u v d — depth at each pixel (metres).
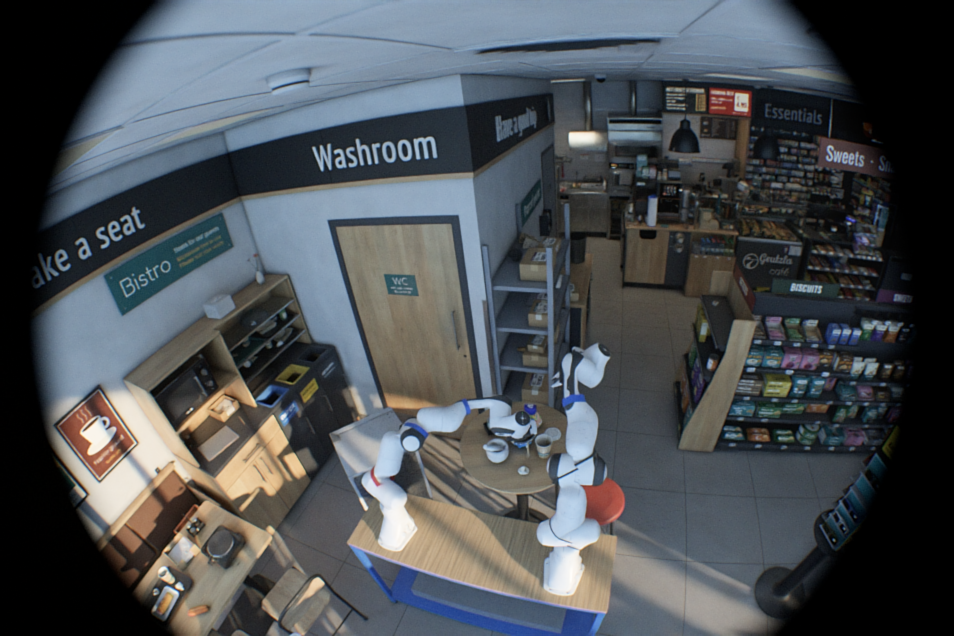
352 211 2.659
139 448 2.147
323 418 3.326
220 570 1.794
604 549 1.651
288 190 2.716
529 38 0.857
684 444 3.031
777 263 4.616
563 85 6.768
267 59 0.575
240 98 0.983
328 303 3.208
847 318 2.339
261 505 2.606
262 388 2.992
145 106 0.577
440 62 1.256
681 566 2.215
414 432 1.620
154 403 1.970
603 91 6.587
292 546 2.680
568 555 1.459
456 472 3.241
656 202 4.925
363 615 2.143
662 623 1.905
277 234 3.009
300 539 2.738
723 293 3.046
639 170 5.253
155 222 2.219
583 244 4.242
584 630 1.874
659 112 6.235
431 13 0.500
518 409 2.336
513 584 1.568
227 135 2.663
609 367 4.173
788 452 2.758
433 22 0.568
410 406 3.541
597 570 1.565
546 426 2.190
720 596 1.947
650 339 4.497
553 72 2.791
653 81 6.180
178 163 2.333
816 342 2.331
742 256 4.771
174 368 2.117
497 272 2.842
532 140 3.774
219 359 2.631
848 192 5.558
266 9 0.315
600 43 0.917
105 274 1.911
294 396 2.975
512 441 1.991
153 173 2.154
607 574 1.538
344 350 3.448
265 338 3.052
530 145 3.697
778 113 5.475
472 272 2.601
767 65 1.282
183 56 0.371
